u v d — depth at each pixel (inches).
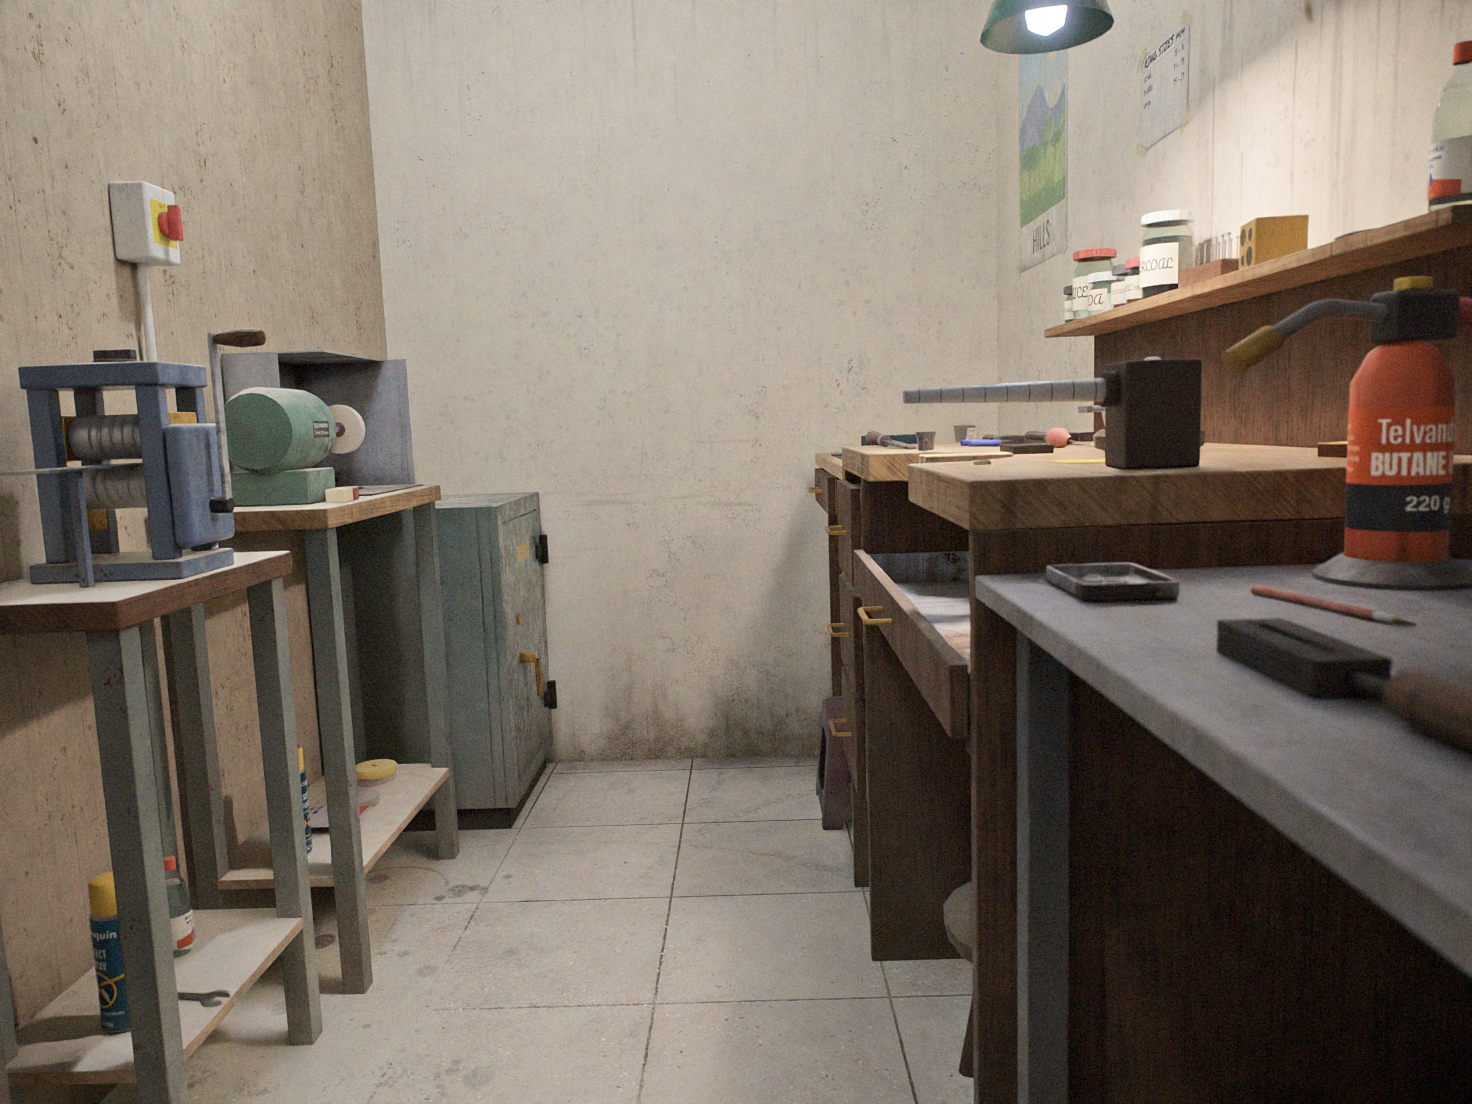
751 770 115.57
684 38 110.94
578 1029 67.06
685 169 112.57
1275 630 21.91
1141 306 61.09
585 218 113.30
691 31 110.85
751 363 114.99
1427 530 29.83
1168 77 67.01
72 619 46.81
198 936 63.30
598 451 116.34
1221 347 59.45
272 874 71.91
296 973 65.73
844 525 76.32
